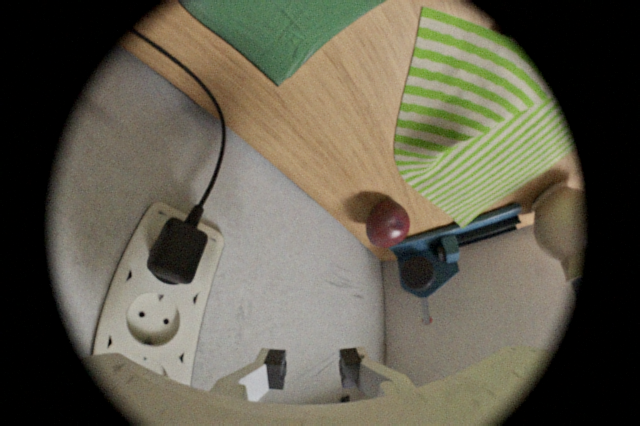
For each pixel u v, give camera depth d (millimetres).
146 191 94
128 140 82
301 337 182
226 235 148
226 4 51
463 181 182
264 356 70
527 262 227
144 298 76
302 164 202
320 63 102
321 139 169
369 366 61
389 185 216
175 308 92
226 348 113
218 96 125
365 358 68
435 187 203
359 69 103
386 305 449
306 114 145
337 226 337
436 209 245
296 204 249
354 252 371
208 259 119
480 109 86
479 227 243
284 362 74
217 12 55
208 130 153
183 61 88
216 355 103
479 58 61
